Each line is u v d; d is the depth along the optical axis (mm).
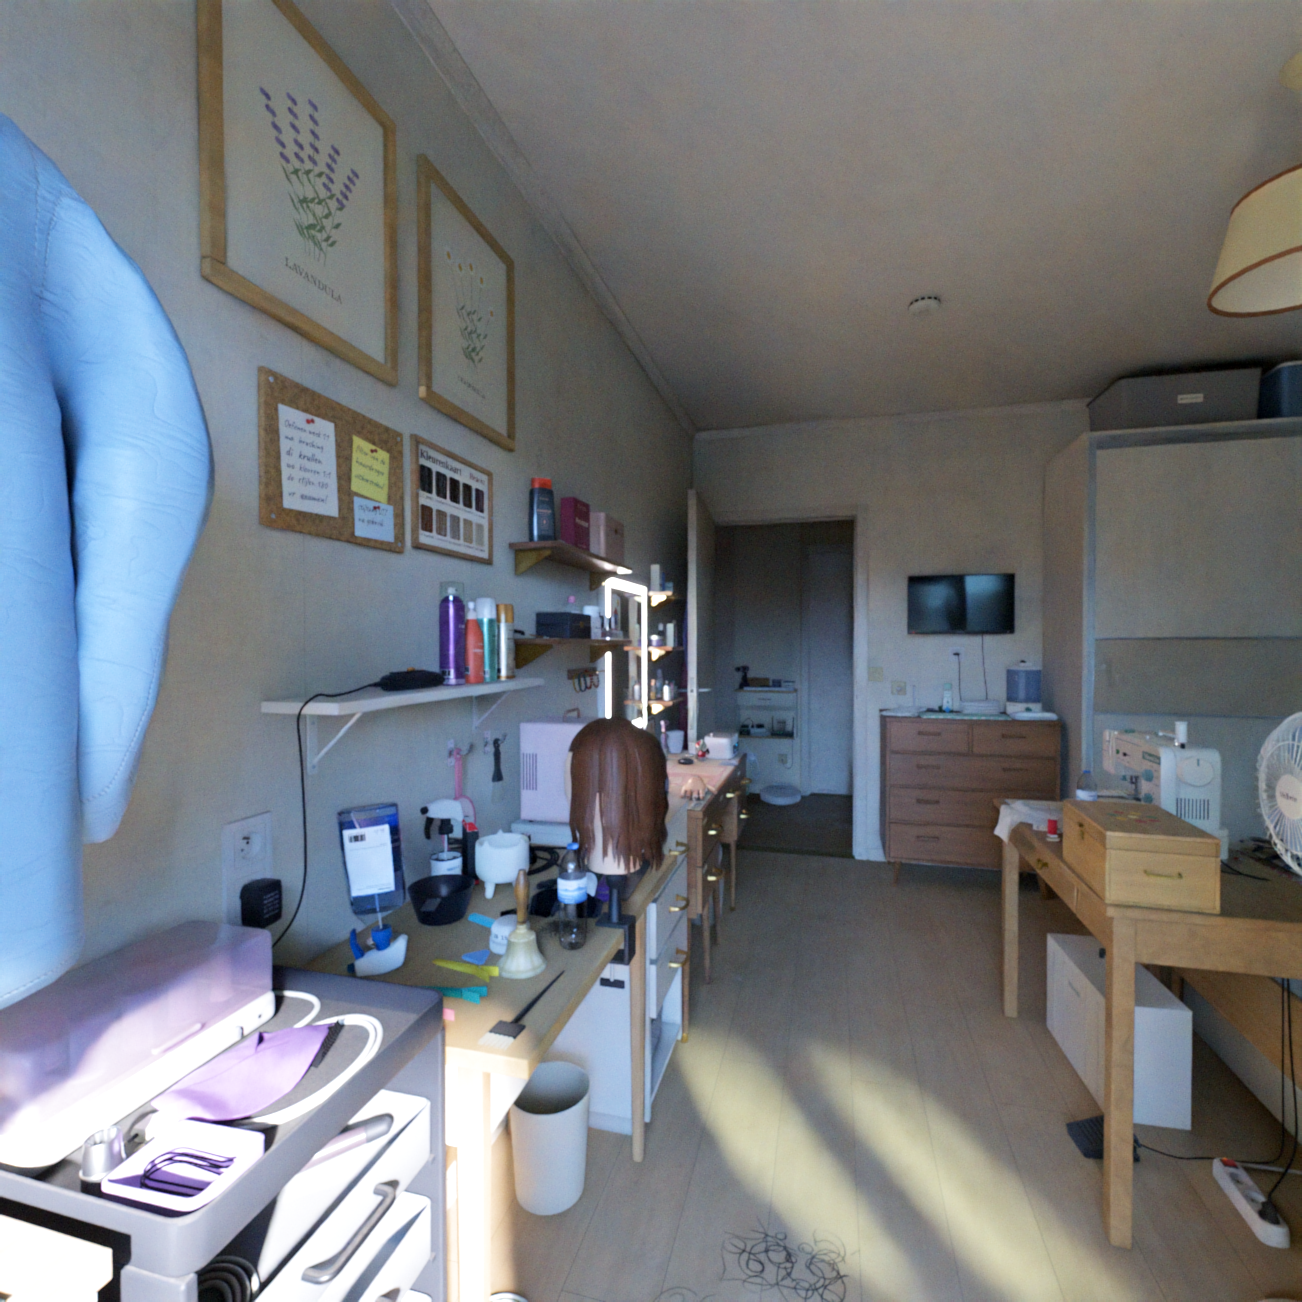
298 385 1071
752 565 5662
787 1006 2340
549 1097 1647
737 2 1355
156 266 858
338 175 1159
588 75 1529
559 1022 931
